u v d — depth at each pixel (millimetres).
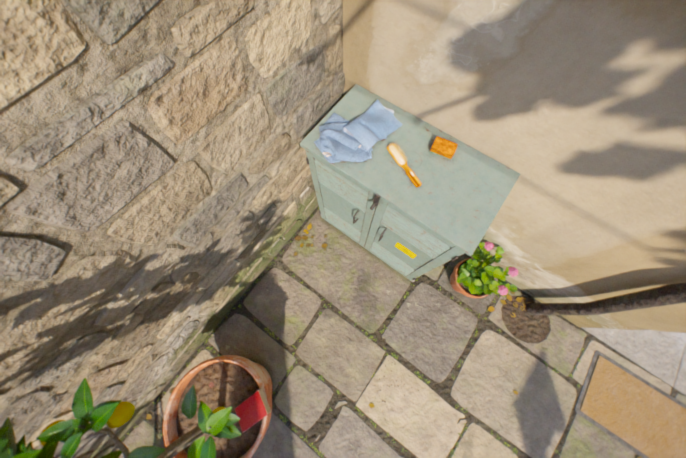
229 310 1760
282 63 869
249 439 1222
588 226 1035
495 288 1417
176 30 558
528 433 1502
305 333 1704
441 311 1732
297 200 1630
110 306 857
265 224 1454
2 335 632
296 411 1559
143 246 835
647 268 1018
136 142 620
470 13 726
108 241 723
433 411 1546
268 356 1661
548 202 1064
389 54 984
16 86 420
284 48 830
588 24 602
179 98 650
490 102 888
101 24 460
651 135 689
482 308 1733
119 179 639
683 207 775
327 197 1483
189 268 1109
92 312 821
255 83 825
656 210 829
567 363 1617
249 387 1291
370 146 1034
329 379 1612
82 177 572
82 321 809
